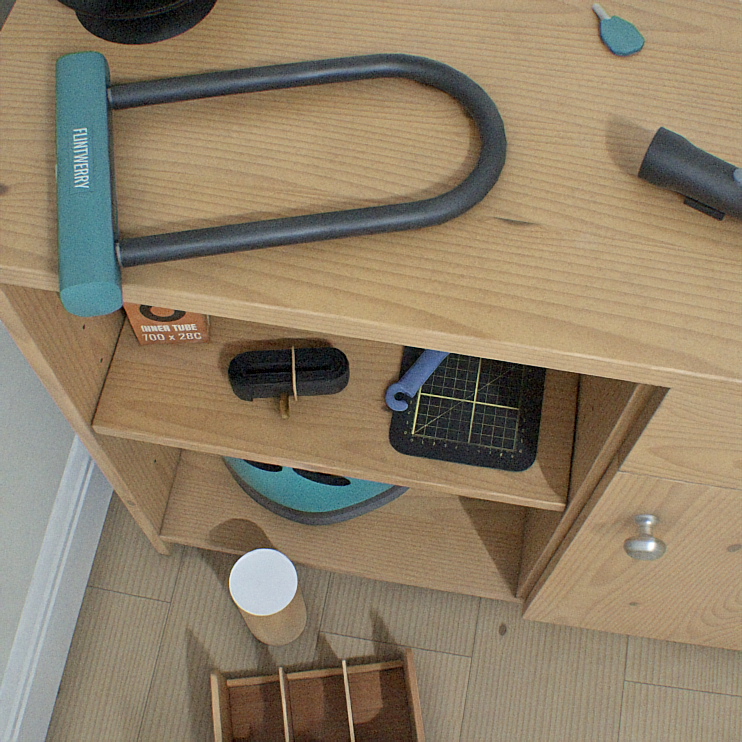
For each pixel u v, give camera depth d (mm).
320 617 1241
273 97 631
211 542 1193
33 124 623
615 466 726
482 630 1234
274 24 659
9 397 986
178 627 1234
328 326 572
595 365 557
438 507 1213
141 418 901
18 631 1087
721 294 568
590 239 584
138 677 1206
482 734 1178
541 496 869
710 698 1193
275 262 576
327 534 1198
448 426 894
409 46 650
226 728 1121
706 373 546
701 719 1182
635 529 821
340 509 1162
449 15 663
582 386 897
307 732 1170
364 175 604
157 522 1182
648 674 1208
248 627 1235
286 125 621
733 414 604
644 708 1189
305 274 573
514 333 556
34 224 589
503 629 1234
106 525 1292
